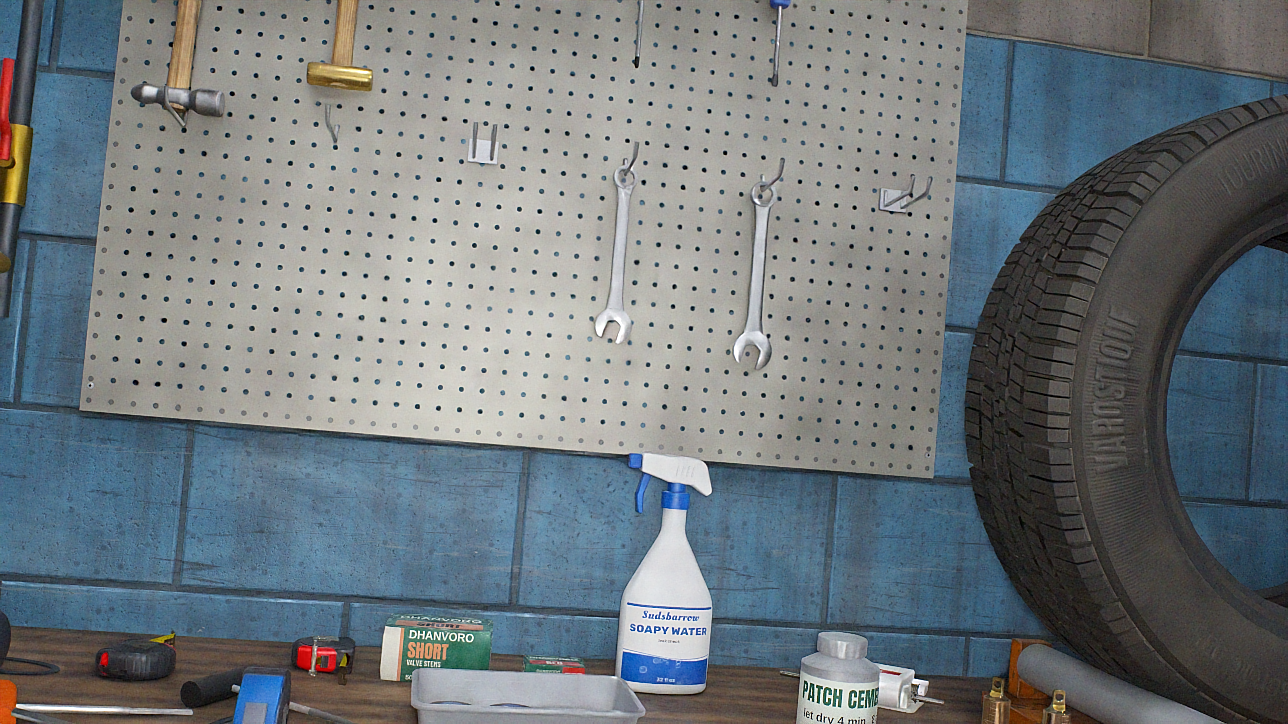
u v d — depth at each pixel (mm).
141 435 1318
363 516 1356
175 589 1324
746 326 1386
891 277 1443
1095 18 1522
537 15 1380
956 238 1482
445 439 1351
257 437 1339
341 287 1336
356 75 1310
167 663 1124
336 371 1333
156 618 1316
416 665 1200
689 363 1400
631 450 1386
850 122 1440
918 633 1466
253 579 1334
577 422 1376
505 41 1373
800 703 1121
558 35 1384
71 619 1301
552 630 1388
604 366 1383
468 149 1363
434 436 1349
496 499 1381
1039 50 1508
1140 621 1012
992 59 1497
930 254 1452
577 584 1394
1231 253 1053
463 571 1372
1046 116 1507
